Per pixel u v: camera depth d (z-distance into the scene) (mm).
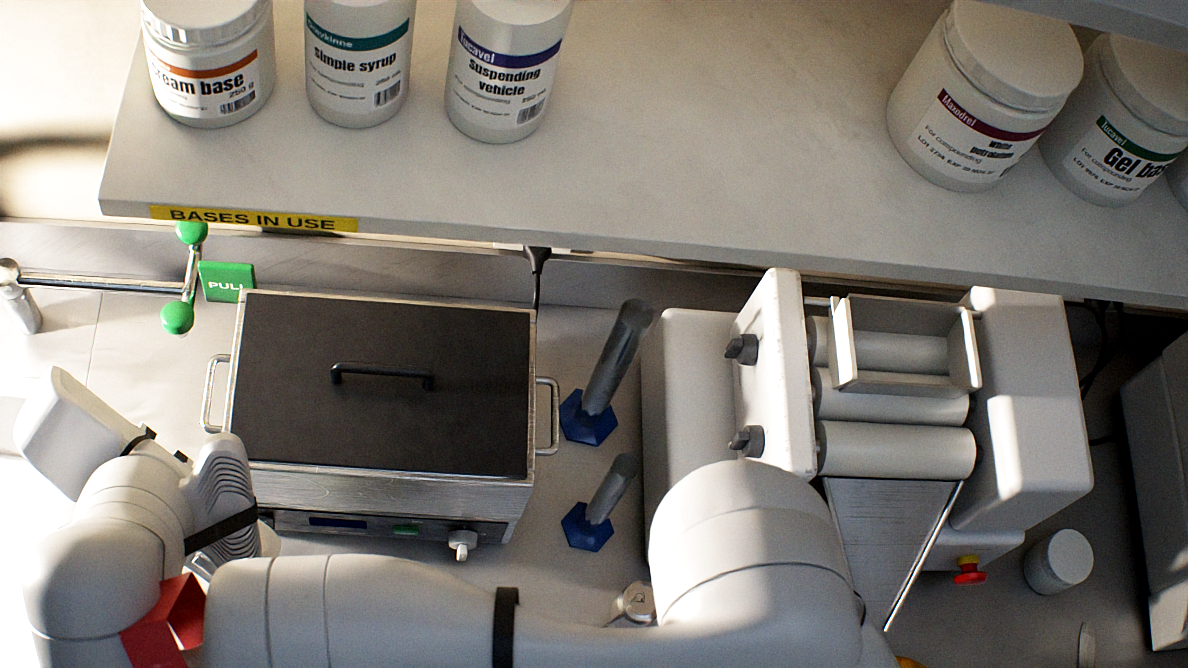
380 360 1012
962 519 1096
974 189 725
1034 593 1255
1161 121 663
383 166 657
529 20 583
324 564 513
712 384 1145
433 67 693
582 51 718
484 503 1036
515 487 995
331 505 1043
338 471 968
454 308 1046
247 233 1153
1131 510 1326
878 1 790
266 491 1008
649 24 738
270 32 617
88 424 671
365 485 990
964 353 1049
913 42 779
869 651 632
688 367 1148
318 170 648
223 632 488
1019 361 1057
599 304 1297
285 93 666
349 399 991
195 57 585
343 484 988
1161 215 761
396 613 496
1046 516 1084
